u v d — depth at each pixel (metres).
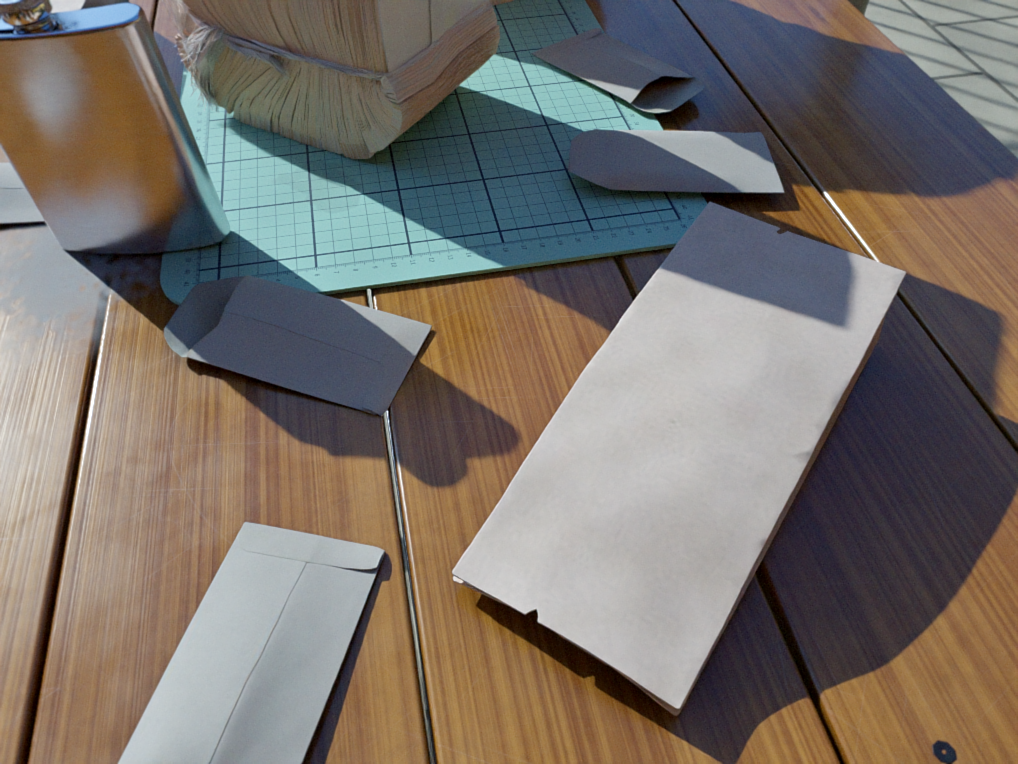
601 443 0.328
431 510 0.347
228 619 0.308
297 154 0.517
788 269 0.375
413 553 0.334
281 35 0.475
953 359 0.405
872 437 0.372
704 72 0.589
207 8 0.490
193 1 0.491
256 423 0.378
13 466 0.363
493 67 0.589
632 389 0.340
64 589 0.324
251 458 0.365
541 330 0.418
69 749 0.284
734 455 0.317
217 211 0.445
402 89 0.465
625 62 0.571
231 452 0.368
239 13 0.481
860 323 0.354
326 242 0.460
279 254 0.453
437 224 0.470
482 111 0.550
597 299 0.433
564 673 0.301
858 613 0.316
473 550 0.319
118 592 0.323
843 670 0.301
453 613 0.317
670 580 0.301
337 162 0.511
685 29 0.633
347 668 0.302
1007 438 0.375
